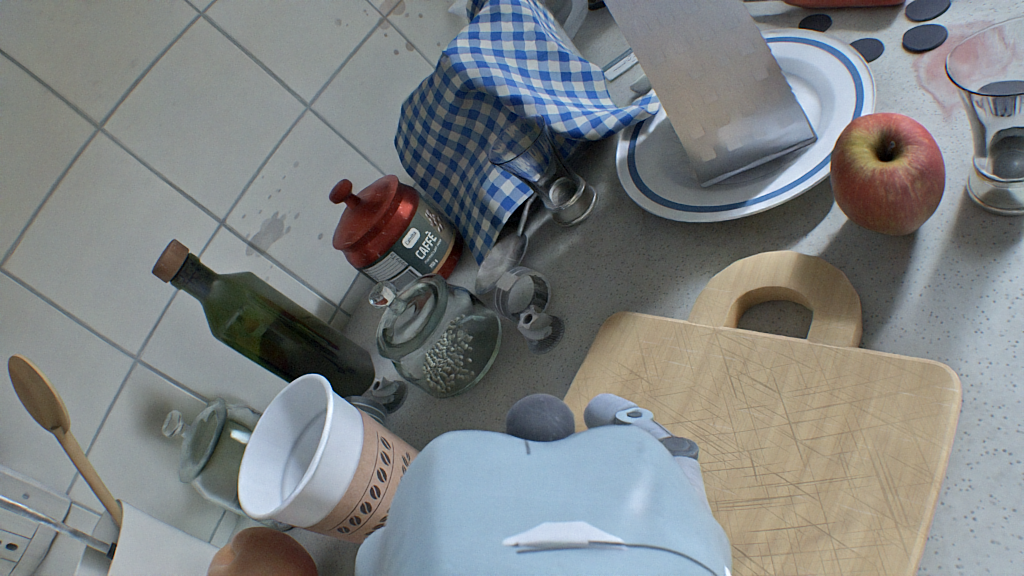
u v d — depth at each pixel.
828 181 0.283
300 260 0.543
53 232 0.383
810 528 0.181
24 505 0.331
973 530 0.150
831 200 0.275
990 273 0.190
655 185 0.360
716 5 0.247
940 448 0.161
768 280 0.260
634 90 0.460
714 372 0.253
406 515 0.098
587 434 0.109
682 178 0.355
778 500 0.197
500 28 0.454
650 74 0.285
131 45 0.412
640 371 0.283
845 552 0.166
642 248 0.356
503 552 0.083
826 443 0.196
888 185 0.199
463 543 0.085
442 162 0.513
